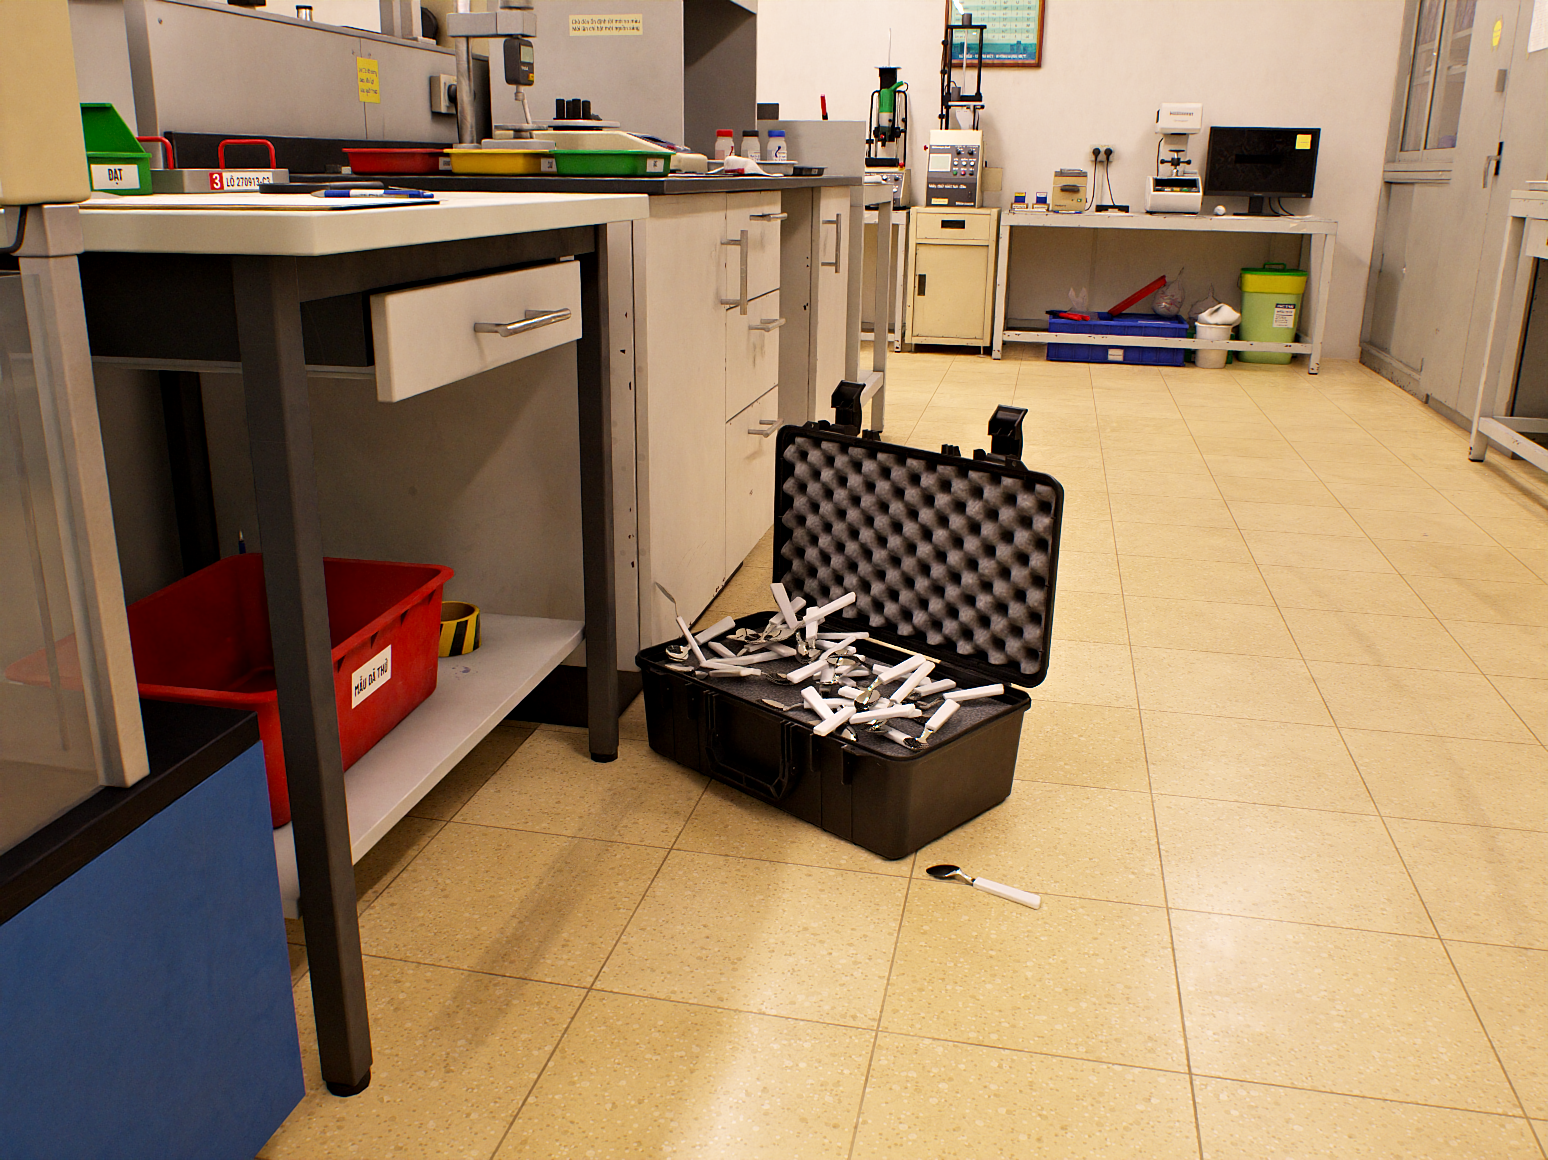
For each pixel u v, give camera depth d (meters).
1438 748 1.925
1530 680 2.192
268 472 1.000
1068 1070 1.223
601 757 1.847
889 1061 1.233
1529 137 3.861
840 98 6.277
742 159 2.358
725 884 1.538
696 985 1.346
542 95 2.749
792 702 1.740
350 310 1.102
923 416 4.496
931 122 6.221
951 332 5.977
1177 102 5.963
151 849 0.879
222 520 1.989
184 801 0.911
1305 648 2.332
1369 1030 1.282
